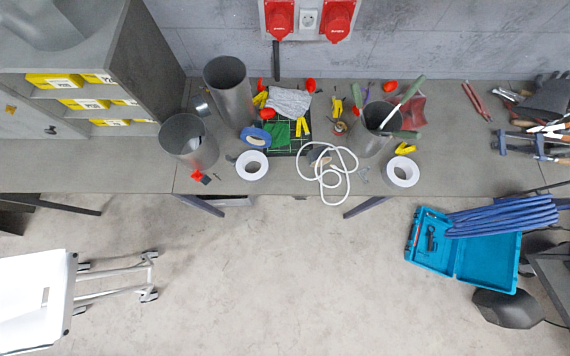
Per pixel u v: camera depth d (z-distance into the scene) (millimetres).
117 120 909
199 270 1681
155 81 804
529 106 896
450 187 891
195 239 1750
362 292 1640
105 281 1654
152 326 1567
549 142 913
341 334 1557
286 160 924
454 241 1716
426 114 996
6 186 883
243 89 761
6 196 1193
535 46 886
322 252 1725
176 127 841
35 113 760
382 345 1539
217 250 1726
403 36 850
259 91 1029
